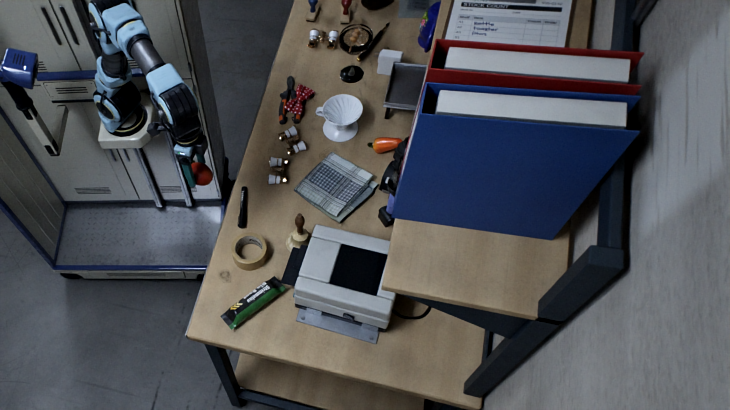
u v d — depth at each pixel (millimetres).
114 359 2608
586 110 843
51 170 2562
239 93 3171
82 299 2765
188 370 2533
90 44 1867
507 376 1317
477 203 1027
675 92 833
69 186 2665
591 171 893
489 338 1548
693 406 638
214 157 2418
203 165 1485
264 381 2255
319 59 2014
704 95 756
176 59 1930
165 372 2545
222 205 2686
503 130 863
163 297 2705
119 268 2624
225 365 1915
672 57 870
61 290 2803
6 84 1686
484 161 929
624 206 905
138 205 2756
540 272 1046
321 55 2020
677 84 833
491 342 1518
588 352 918
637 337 780
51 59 1977
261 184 1830
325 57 2013
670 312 716
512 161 914
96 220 2755
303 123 1908
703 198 703
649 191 837
